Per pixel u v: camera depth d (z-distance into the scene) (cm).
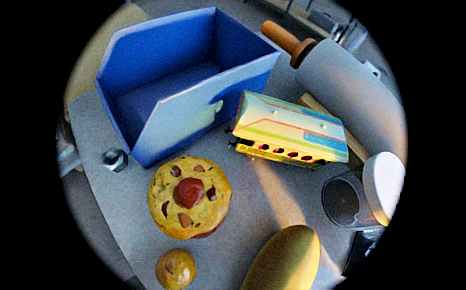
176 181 18.5
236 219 19.9
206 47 29.5
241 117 16.6
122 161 19.2
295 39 28.9
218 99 19.3
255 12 241.0
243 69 17.5
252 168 23.5
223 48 28.0
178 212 17.0
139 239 17.0
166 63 26.5
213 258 17.5
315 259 14.4
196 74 30.1
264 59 18.6
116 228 16.9
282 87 33.1
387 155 16.5
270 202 21.7
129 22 102.4
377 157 16.0
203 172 19.7
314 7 333.6
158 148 18.7
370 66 155.5
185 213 17.0
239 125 16.4
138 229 17.4
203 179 19.2
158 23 20.1
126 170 20.3
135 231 17.3
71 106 22.9
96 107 23.7
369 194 14.8
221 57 29.9
